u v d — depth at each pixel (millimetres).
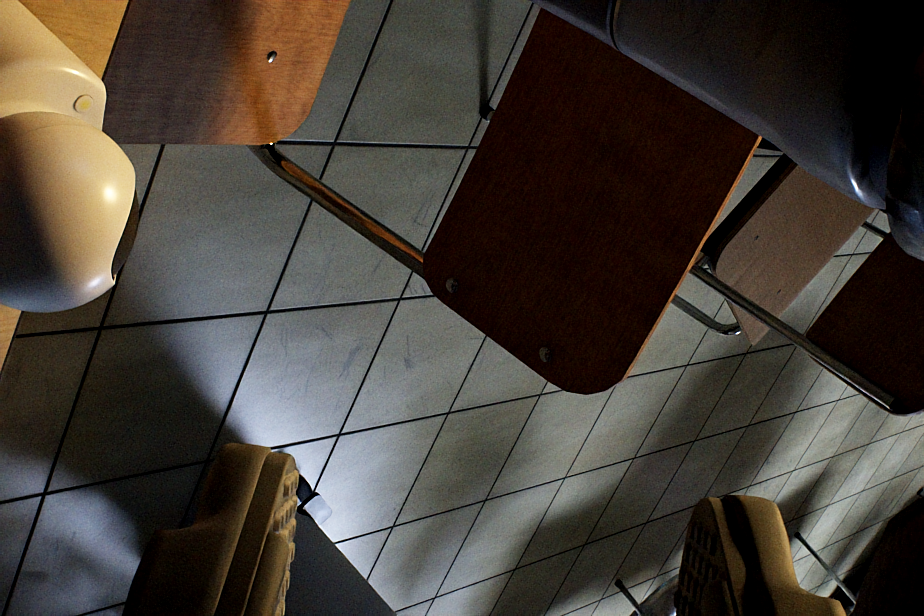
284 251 2004
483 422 2761
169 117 1082
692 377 3386
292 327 2129
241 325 2038
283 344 2139
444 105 2059
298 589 2187
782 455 4286
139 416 2001
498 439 2853
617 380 1028
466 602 3252
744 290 2097
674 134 982
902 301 1795
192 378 2034
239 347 2067
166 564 159
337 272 2124
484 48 2043
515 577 3370
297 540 2263
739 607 164
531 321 1063
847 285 1846
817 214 2120
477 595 3272
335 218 2041
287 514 183
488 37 2034
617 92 1002
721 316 3281
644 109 992
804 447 4398
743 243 1991
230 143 1146
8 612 2065
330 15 1139
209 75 1086
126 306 1844
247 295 2006
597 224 1026
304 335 2163
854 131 186
